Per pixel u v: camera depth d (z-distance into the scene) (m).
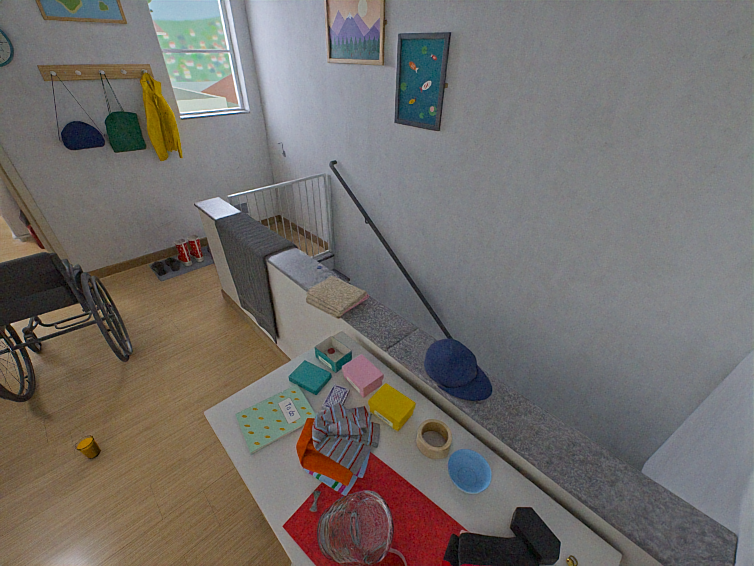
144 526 1.411
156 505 1.476
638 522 0.743
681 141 1.222
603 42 1.270
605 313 1.655
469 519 0.797
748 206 1.164
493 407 0.980
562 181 1.562
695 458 1.201
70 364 2.124
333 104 2.486
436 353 1.045
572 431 0.920
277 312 1.903
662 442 1.700
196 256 3.099
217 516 1.445
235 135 3.181
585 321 1.744
